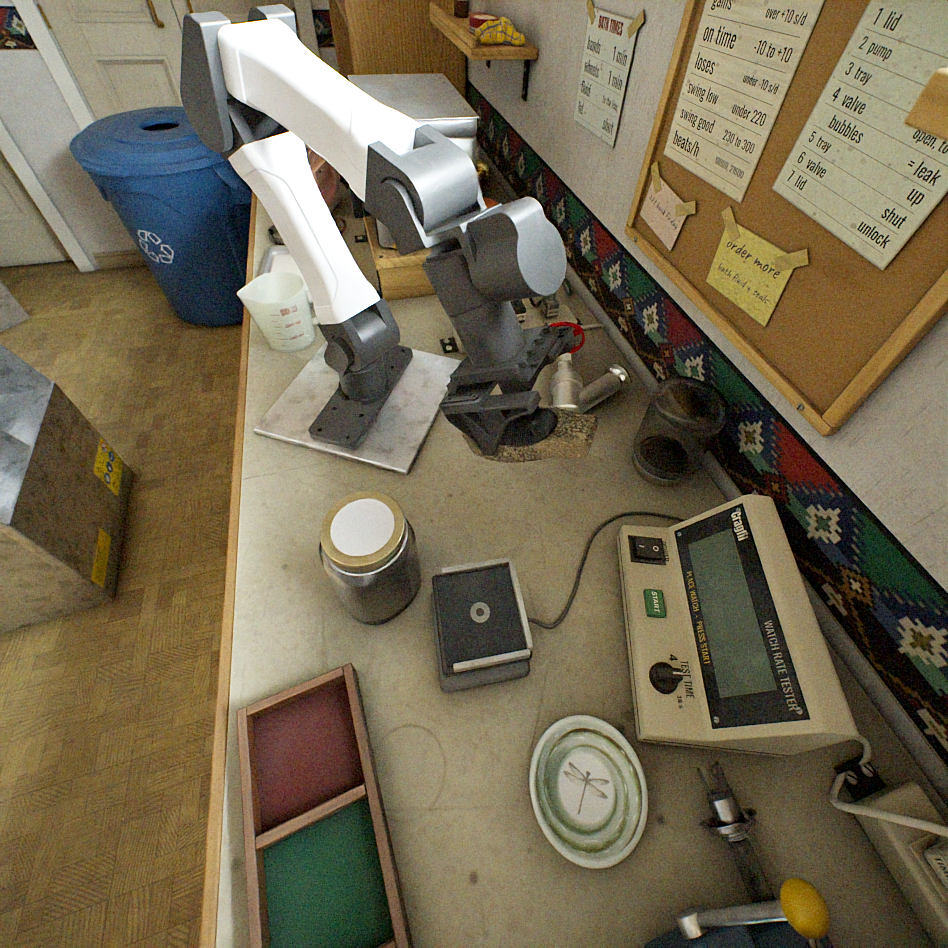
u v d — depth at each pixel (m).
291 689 0.421
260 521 0.556
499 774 0.408
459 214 0.408
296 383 0.696
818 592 0.504
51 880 0.951
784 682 0.371
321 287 0.543
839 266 0.409
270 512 0.564
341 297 0.545
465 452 0.639
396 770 0.406
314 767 0.399
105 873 0.961
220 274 1.945
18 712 1.134
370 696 0.442
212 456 1.655
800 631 0.384
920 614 0.407
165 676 1.200
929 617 0.400
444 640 0.417
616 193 0.732
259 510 0.565
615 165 0.721
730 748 0.410
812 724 0.345
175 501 1.531
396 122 0.383
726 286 0.535
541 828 0.369
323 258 0.529
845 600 0.475
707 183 0.537
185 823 1.017
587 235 0.843
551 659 0.471
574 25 0.760
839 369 0.426
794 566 0.422
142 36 1.833
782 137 0.439
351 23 1.169
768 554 0.429
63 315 2.124
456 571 0.455
